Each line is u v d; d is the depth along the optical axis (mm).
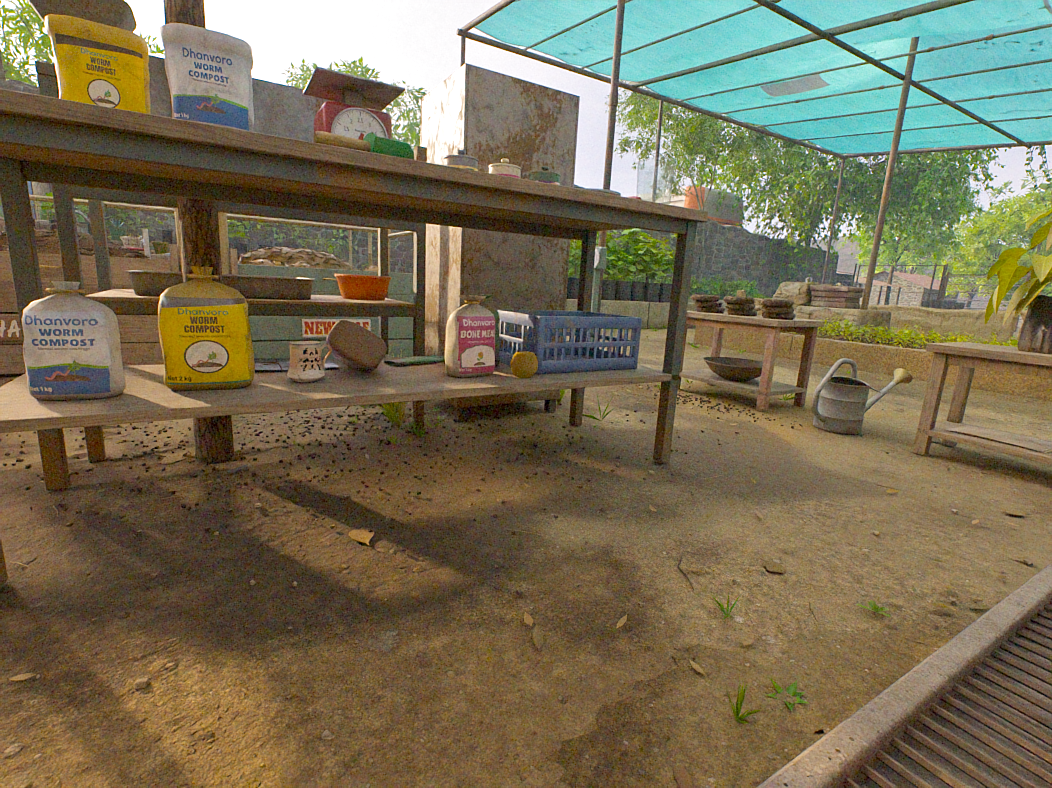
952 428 1920
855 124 7969
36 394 934
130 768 574
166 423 1810
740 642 840
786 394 2754
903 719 487
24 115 758
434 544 1099
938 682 533
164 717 642
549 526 1210
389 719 659
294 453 1605
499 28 5764
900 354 3853
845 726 471
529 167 1963
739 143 10045
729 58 5964
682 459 1741
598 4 4906
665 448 1670
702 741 642
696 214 1499
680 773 596
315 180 987
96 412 889
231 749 605
